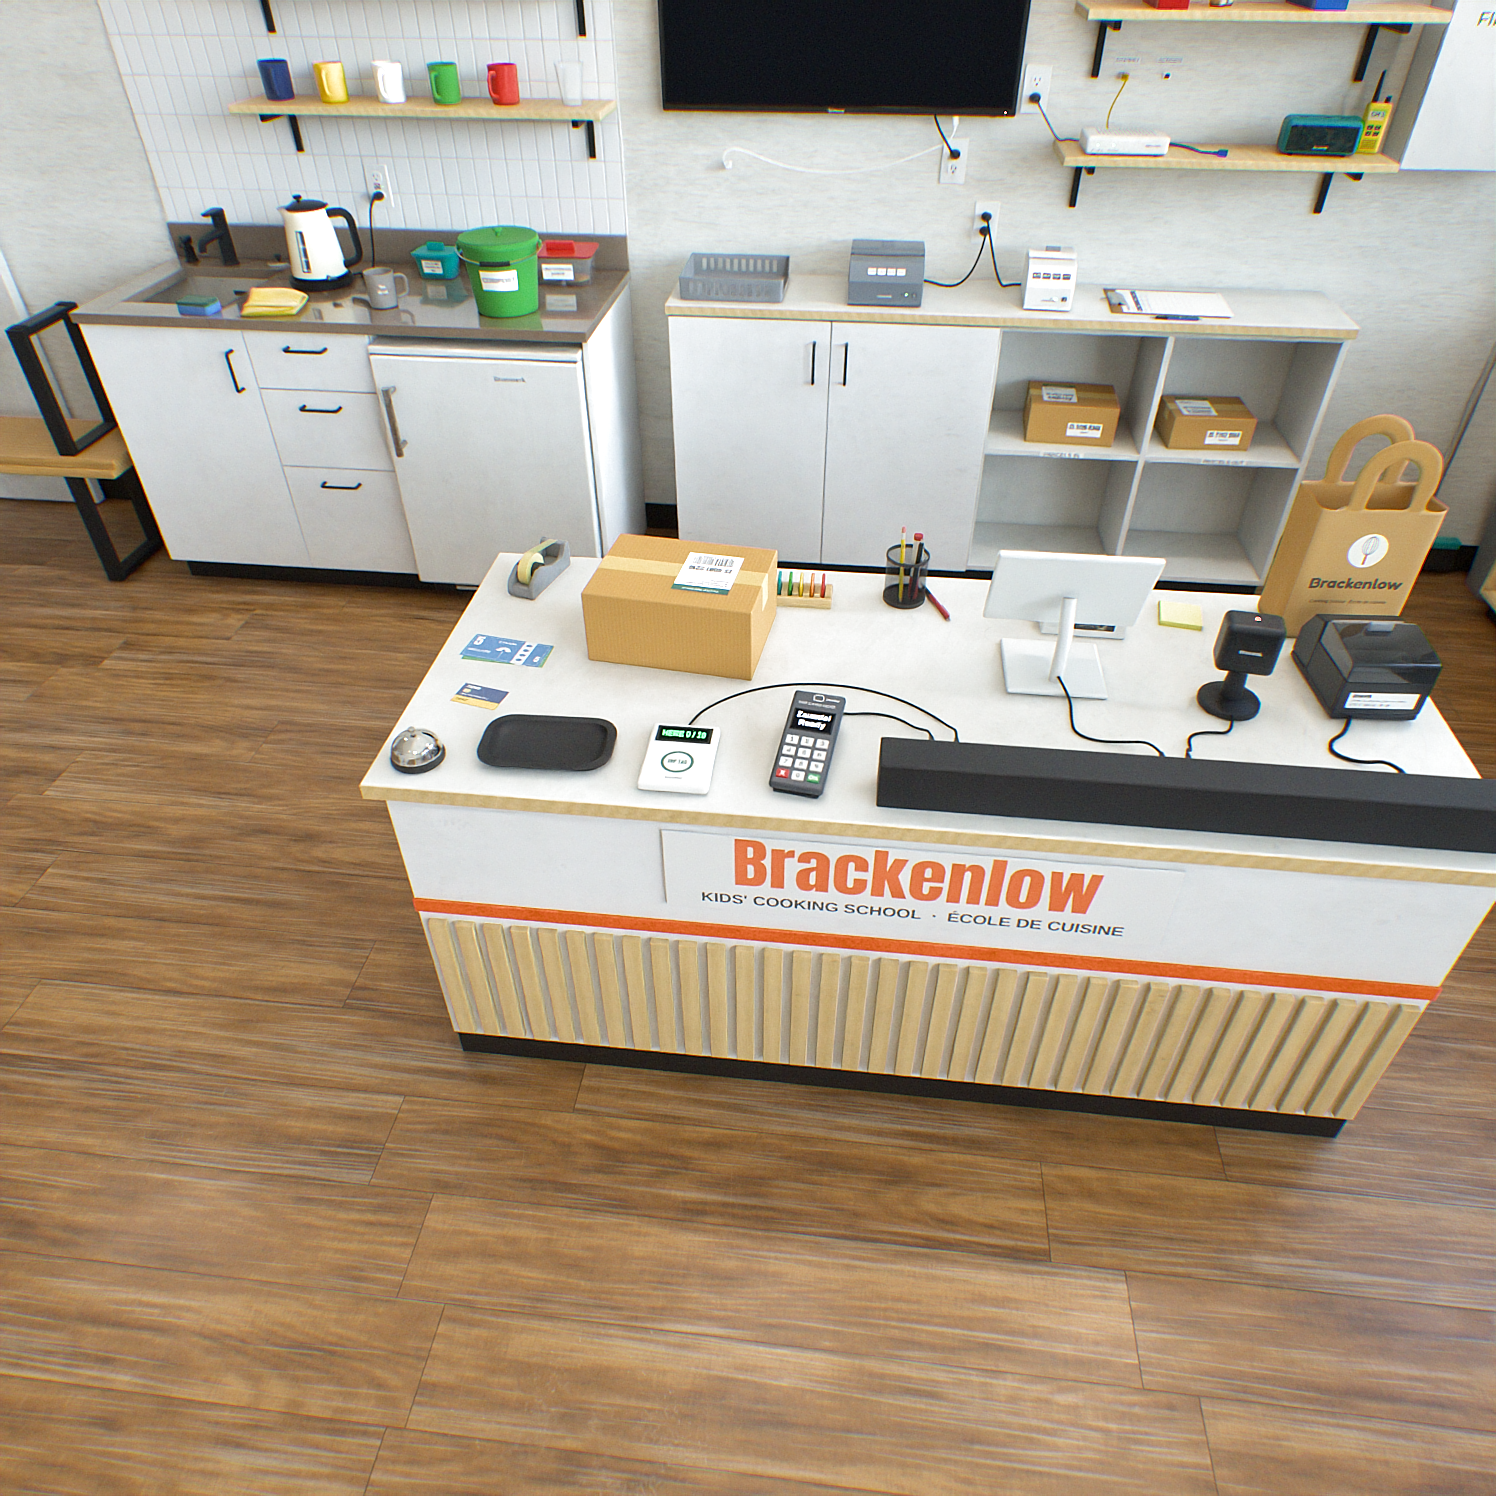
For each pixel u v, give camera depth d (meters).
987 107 2.876
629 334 3.376
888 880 1.669
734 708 1.779
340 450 3.165
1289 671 1.861
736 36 2.839
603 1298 1.767
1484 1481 1.564
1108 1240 1.842
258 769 2.820
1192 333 2.935
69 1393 1.657
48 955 2.333
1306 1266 1.807
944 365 3.048
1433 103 2.680
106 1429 1.619
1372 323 3.160
